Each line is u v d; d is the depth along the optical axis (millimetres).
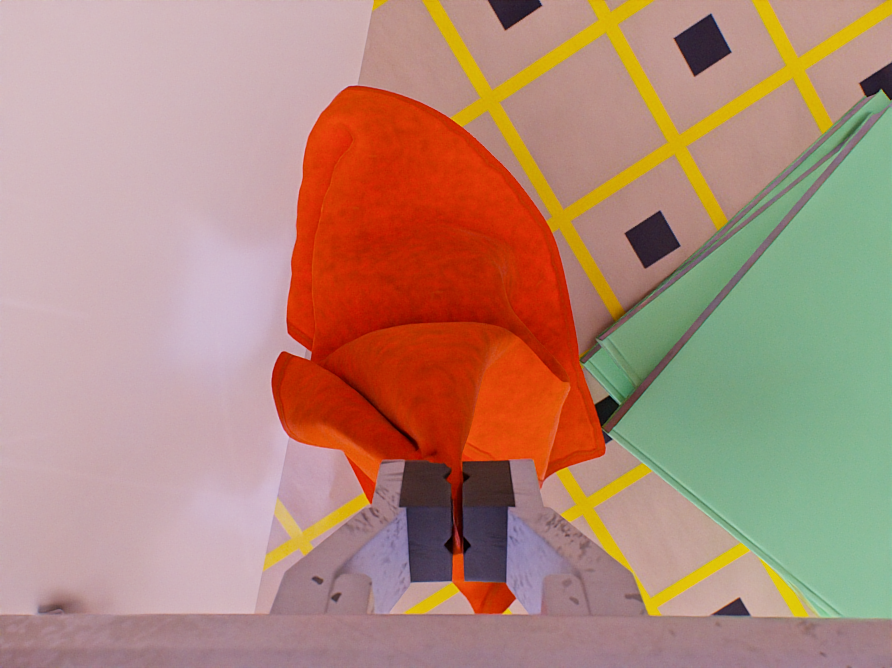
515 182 254
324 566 90
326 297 238
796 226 234
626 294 263
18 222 251
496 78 250
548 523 99
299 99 249
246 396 263
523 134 253
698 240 262
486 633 69
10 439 261
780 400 242
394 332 172
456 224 250
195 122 249
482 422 207
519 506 104
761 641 67
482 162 253
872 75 256
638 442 242
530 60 250
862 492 248
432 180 252
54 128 247
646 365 248
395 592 106
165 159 250
